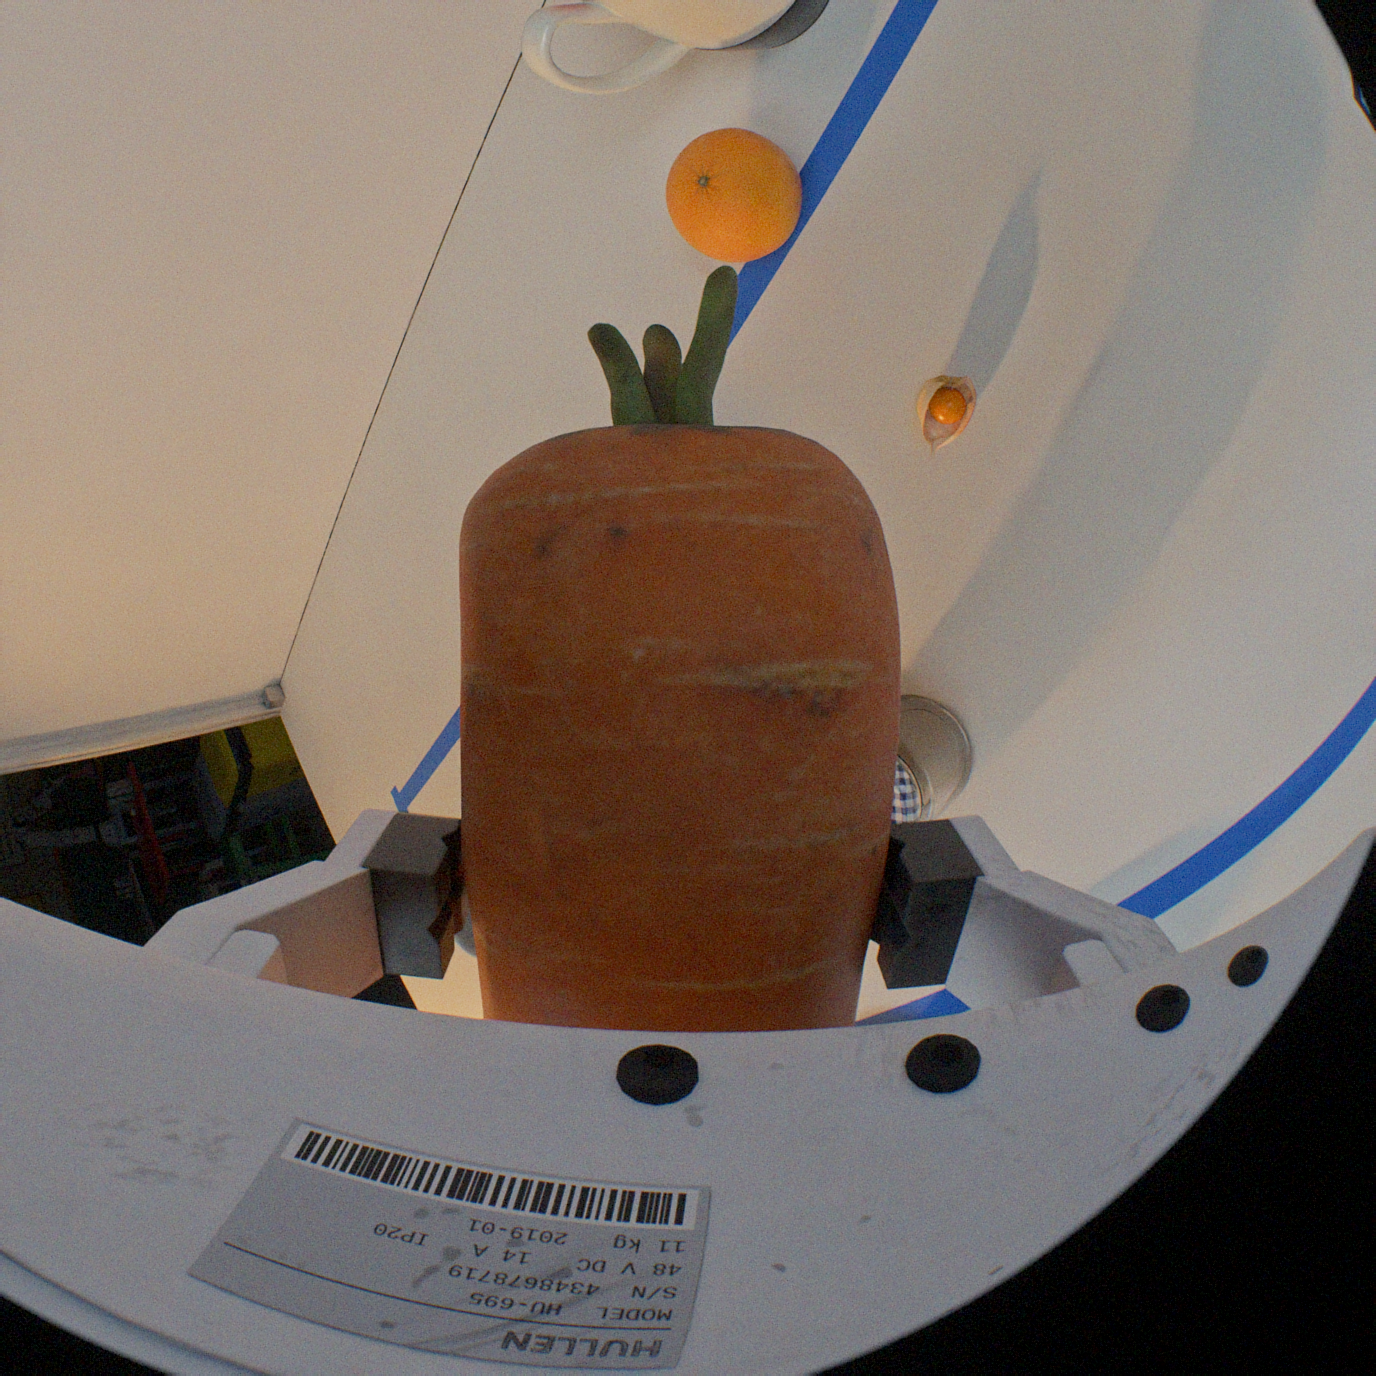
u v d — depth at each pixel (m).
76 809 5.046
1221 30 0.182
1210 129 0.207
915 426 0.356
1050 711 0.302
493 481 0.092
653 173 0.477
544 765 0.077
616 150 0.501
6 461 0.603
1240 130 0.193
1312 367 0.185
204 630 0.946
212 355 0.646
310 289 0.649
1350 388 0.166
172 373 0.637
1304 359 0.188
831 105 0.368
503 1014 0.076
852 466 0.388
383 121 0.559
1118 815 0.267
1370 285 0.143
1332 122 0.136
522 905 0.076
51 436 0.612
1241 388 0.219
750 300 0.430
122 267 0.537
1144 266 0.250
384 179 0.601
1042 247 0.290
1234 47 0.179
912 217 0.342
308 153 0.549
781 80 0.390
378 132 0.565
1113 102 0.245
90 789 5.213
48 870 4.609
